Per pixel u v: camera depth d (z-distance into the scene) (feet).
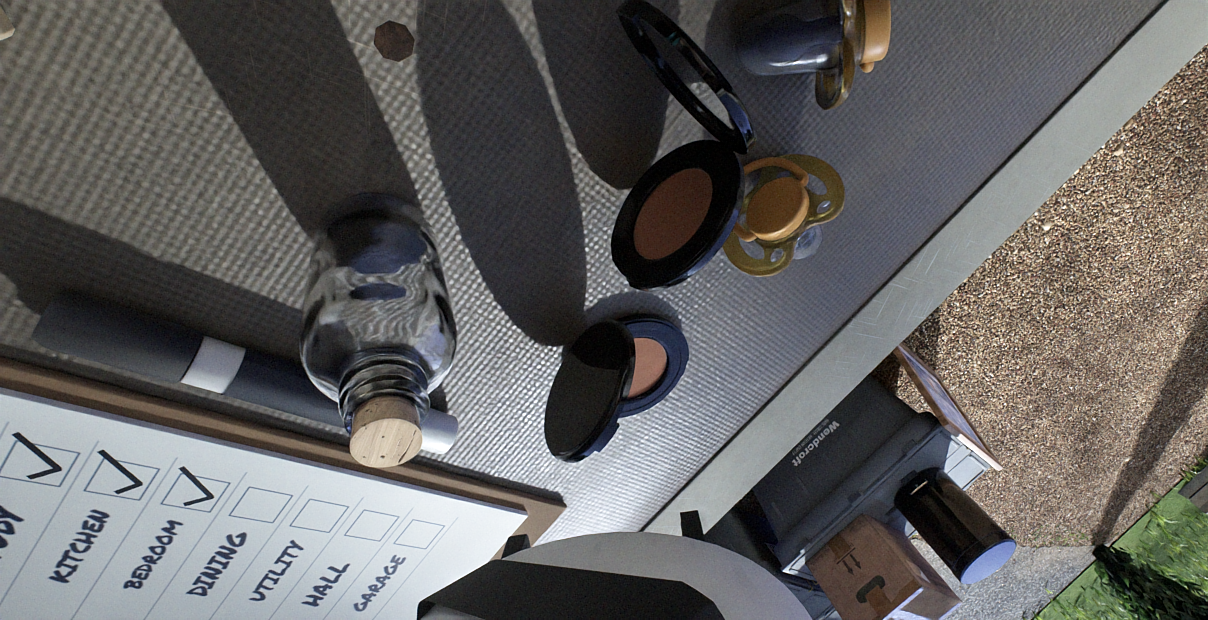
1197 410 10.205
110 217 0.595
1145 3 0.928
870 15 0.652
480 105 0.662
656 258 0.688
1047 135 1.001
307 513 0.851
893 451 5.305
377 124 0.635
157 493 0.750
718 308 0.953
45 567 0.750
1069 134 1.019
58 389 0.652
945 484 5.286
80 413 0.664
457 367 0.836
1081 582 13.281
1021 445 8.477
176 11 0.530
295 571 0.901
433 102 0.643
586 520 1.122
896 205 0.970
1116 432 9.478
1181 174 6.334
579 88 0.690
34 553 0.734
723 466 1.177
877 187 0.935
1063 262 6.453
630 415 0.983
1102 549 12.021
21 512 0.701
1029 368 7.390
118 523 0.753
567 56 0.667
